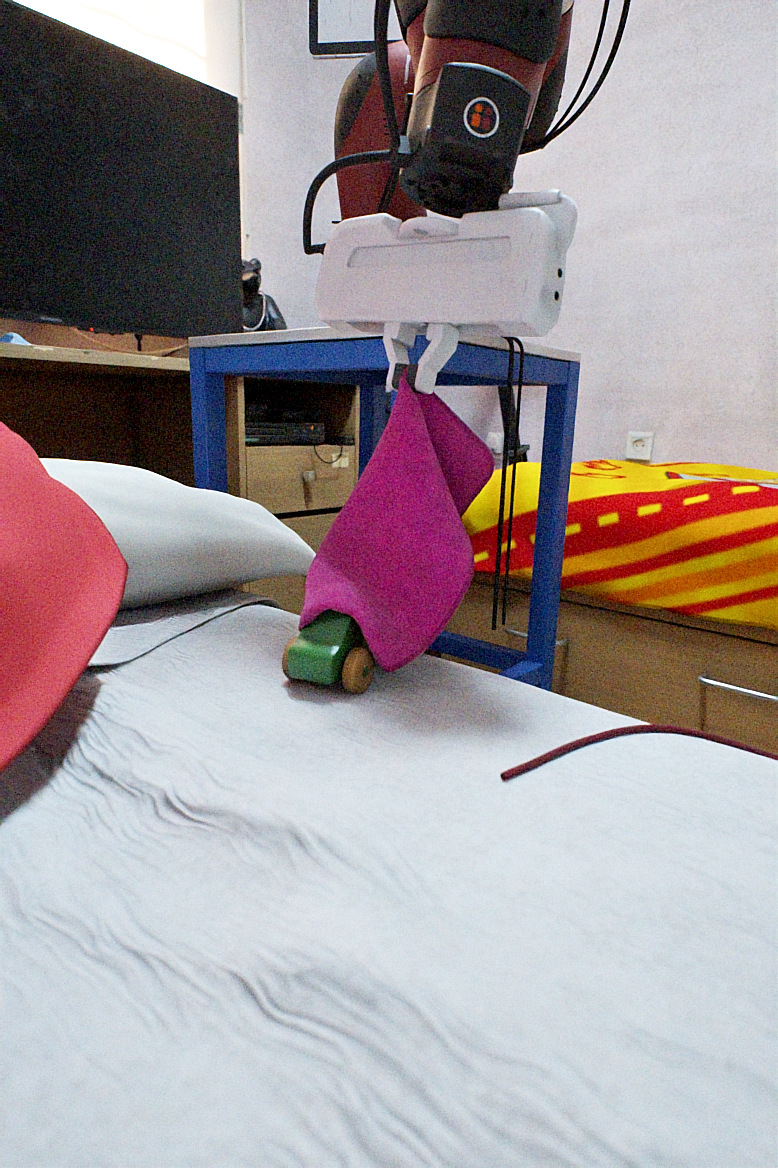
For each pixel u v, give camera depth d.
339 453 1.881
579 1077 0.184
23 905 0.277
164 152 1.557
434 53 0.469
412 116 0.486
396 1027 0.203
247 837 0.301
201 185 1.638
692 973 0.254
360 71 0.933
